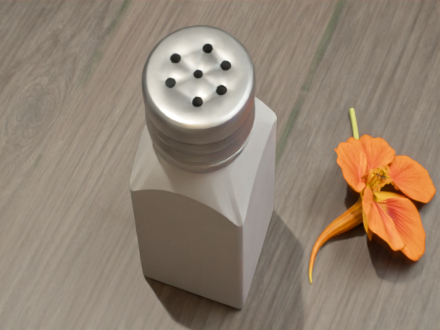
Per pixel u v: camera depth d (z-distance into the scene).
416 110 0.452
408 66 0.464
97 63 0.471
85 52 0.474
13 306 0.411
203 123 0.334
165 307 0.409
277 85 0.461
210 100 0.338
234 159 0.355
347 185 0.434
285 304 0.408
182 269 0.398
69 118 0.456
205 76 0.343
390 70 0.463
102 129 0.452
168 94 0.340
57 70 0.469
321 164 0.440
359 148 0.427
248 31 0.477
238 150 0.351
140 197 0.370
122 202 0.434
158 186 0.361
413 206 0.422
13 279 0.417
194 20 0.481
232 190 0.357
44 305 0.411
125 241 0.424
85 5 0.488
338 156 0.411
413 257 0.407
